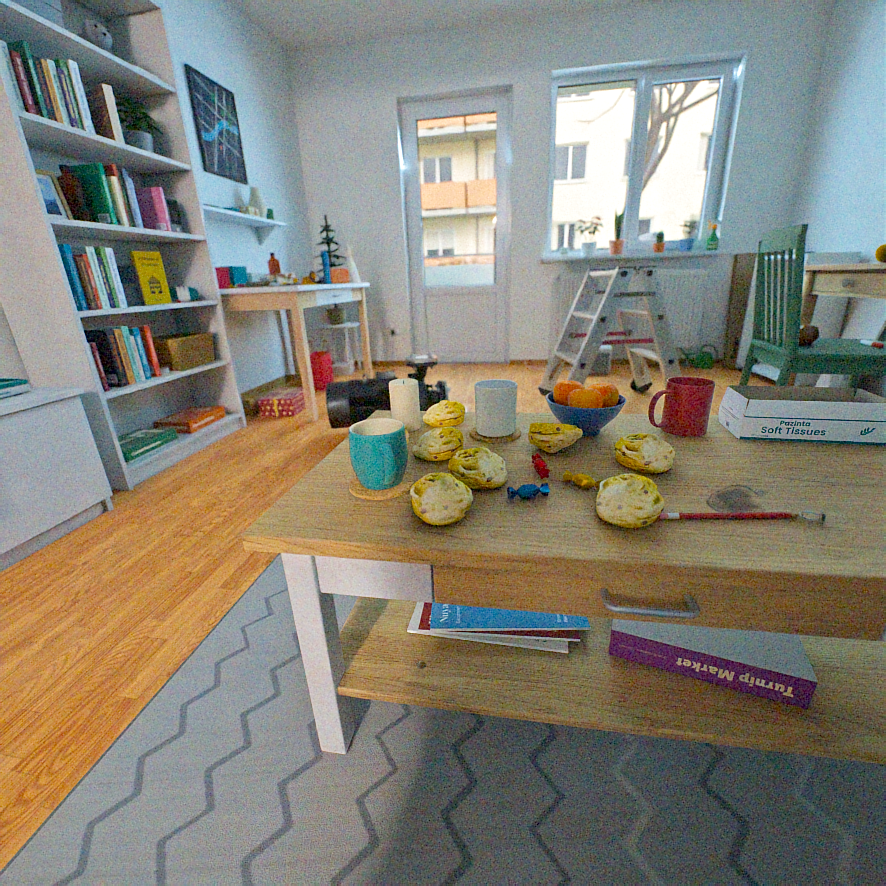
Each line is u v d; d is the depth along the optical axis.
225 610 1.053
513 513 0.566
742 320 3.310
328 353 3.284
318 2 2.741
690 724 0.592
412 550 0.505
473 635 0.751
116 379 1.715
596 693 0.643
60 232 1.608
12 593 1.138
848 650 0.693
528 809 0.628
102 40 1.577
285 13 2.837
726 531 0.507
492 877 0.556
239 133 2.756
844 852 0.561
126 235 1.788
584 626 0.744
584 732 0.732
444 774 0.678
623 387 2.961
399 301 3.847
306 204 3.685
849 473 0.634
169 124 1.936
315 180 3.614
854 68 2.533
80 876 0.568
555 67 3.072
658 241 3.298
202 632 0.987
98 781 0.683
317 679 0.657
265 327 3.142
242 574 1.184
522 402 2.702
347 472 0.709
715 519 0.532
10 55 1.303
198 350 2.115
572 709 0.621
